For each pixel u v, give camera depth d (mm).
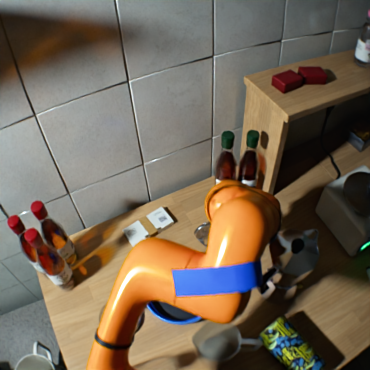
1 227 793
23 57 540
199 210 942
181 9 614
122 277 436
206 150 956
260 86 757
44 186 777
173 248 441
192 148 923
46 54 559
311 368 586
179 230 906
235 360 682
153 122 796
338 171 993
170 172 952
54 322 754
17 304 1068
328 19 788
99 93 674
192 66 729
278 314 742
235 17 678
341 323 707
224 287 394
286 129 755
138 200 975
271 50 792
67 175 788
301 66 814
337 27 823
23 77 568
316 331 704
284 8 709
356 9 799
